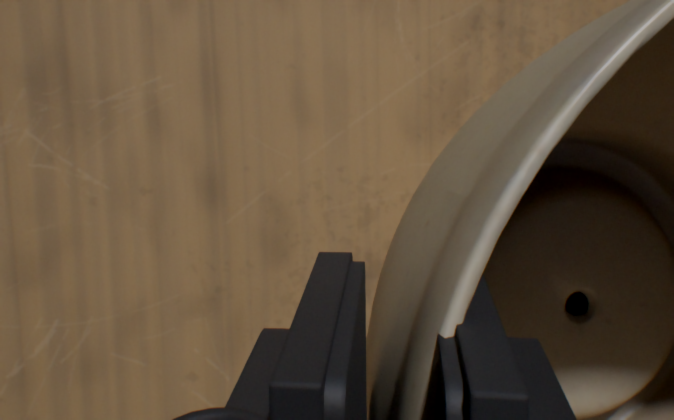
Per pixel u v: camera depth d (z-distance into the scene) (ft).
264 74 0.550
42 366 0.540
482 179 0.253
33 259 0.530
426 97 0.579
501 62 0.589
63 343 0.541
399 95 0.574
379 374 0.306
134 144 0.535
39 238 0.529
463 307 0.223
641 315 0.582
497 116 0.302
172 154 0.542
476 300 0.244
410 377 0.241
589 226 0.564
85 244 0.536
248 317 0.568
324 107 0.562
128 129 0.533
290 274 0.571
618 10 0.306
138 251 0.545
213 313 0.562
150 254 0.547
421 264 0.287
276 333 0.276
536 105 0.251
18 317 0.532
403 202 0.585
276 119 0.555
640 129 0.550
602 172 0.605
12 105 0.516
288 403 0.188
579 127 0.543
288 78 0.554
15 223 0.525
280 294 0.572
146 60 0.531
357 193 0.576
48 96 0.520
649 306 0.582
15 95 0.515
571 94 0.226
